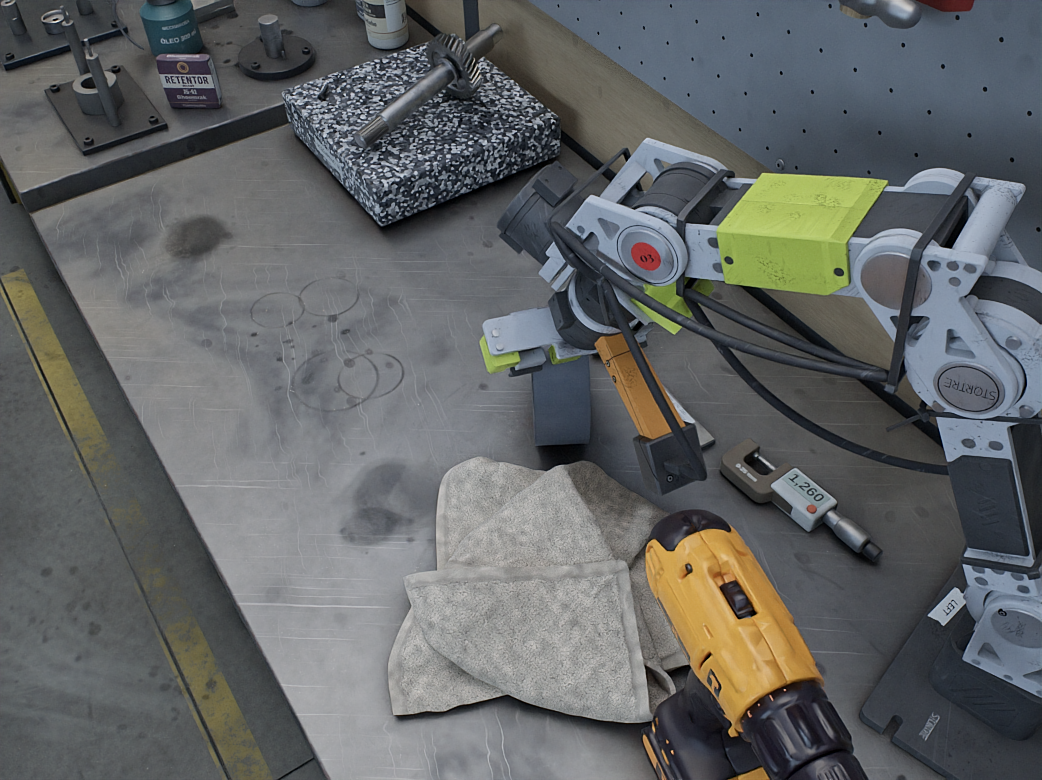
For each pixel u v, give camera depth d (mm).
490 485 865
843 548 851
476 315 1058
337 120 1206
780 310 1063
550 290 1082
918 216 550
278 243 1146
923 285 528
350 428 954
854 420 947
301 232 1159
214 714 1718
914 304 538
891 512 875
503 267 1110
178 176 1238
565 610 771
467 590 768
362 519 882
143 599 1874
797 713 538
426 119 1204
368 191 1131
